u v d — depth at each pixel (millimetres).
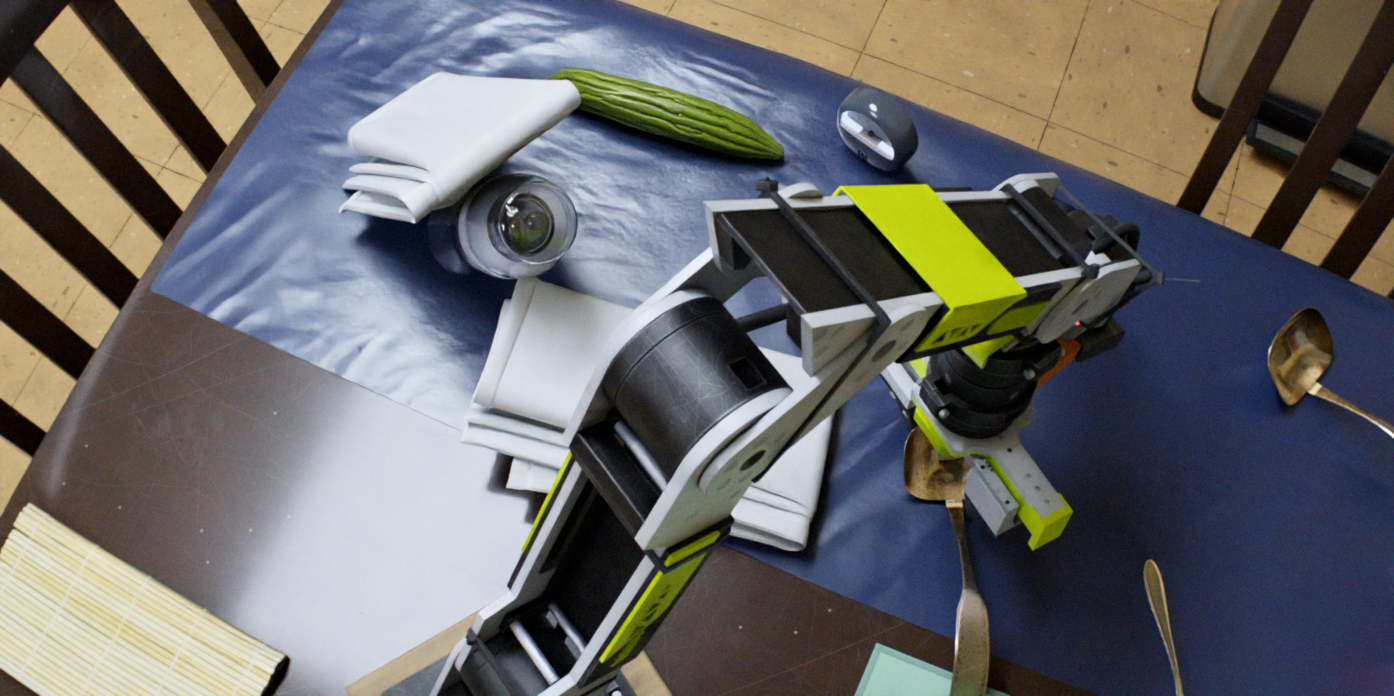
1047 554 864
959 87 1951
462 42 1050
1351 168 1817
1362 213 1075
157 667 827
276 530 878
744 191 986
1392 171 1030
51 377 1762
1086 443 898
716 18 2009
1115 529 871
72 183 1903
